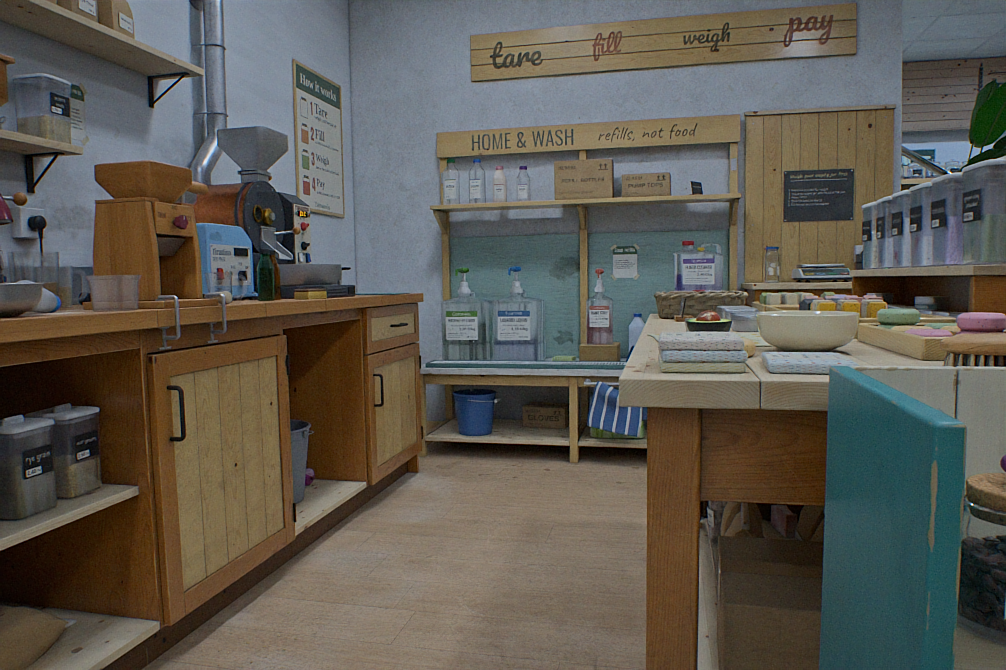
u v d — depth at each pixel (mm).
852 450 620
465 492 3069
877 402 546
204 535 1796
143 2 2503
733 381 770
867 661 562
